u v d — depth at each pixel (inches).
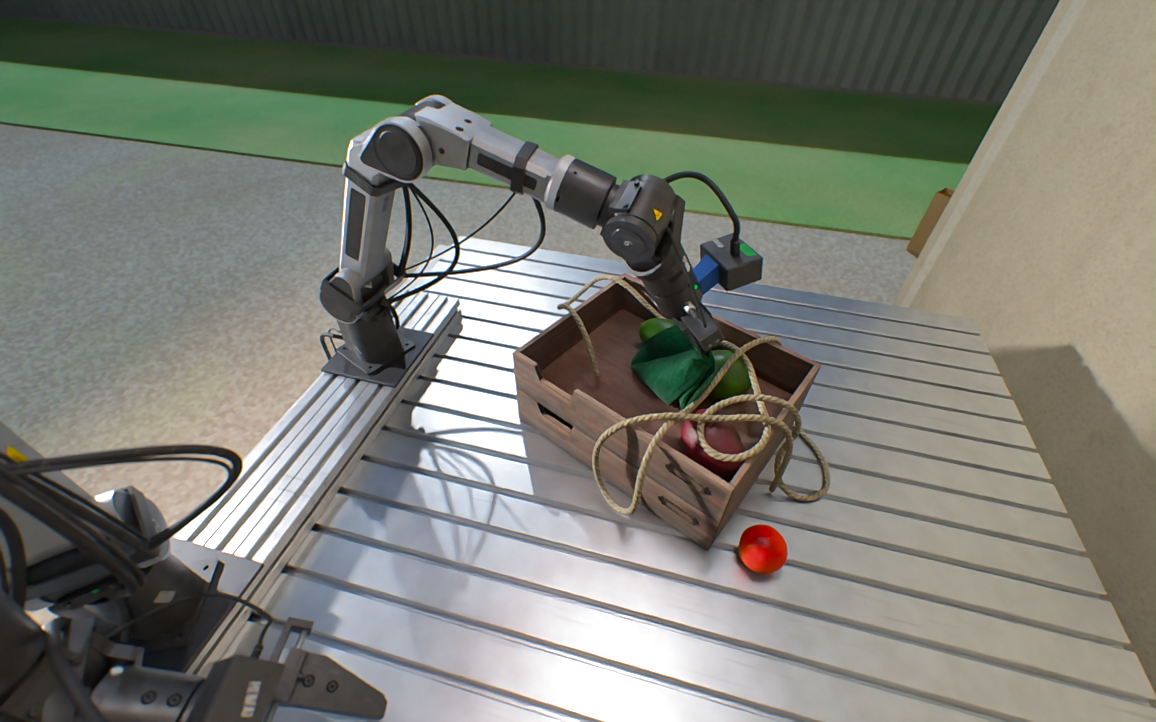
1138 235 37.37
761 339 27.60
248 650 21.49
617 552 25.04
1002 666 22.19
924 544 25.75
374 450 29.10
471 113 21.01
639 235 19.68
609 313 33.51
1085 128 44.36
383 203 24.34
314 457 26.76
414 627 22.31
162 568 19.08
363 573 23.98
